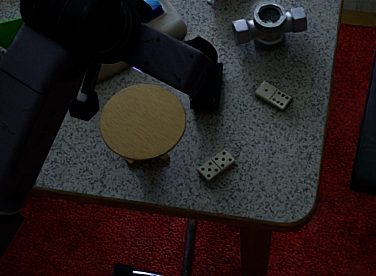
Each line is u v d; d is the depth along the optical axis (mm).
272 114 1235
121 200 1186
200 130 1229
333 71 1267
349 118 2073
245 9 1326
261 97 1242
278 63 1276
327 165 2017
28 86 804
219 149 1213
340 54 2161
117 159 1214
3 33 1295
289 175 1188
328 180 1998
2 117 817
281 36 1278
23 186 862
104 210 1992
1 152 819
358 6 2226
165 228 1963
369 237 1927
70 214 1992
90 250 1947
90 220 1982
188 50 876
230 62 1281
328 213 1959
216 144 1217
